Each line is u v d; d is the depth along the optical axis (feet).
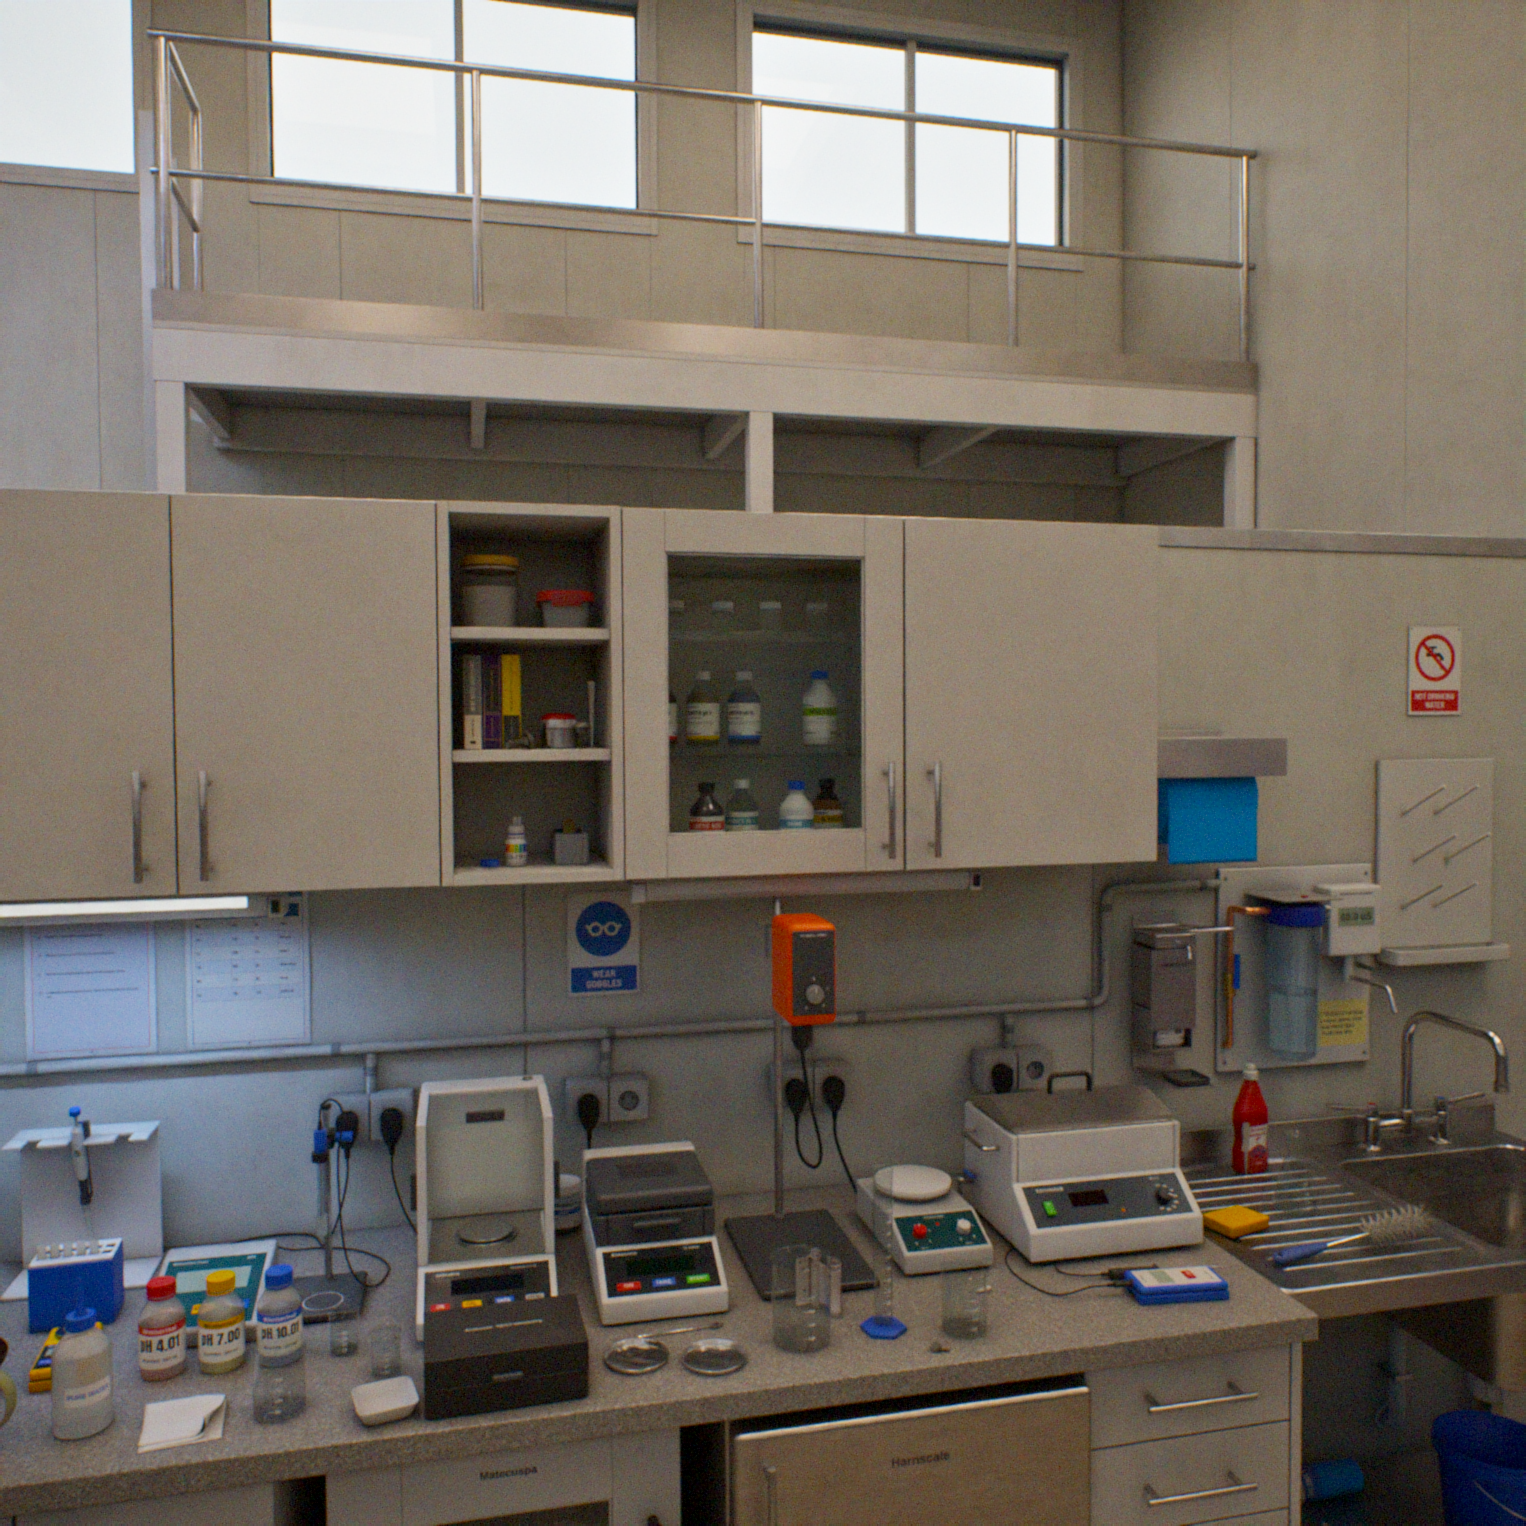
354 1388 5.623
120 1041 7.262
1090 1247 7.064
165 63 15.750
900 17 22.070
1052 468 22.735
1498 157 14.775
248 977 7.412
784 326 21.792
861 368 17.877
